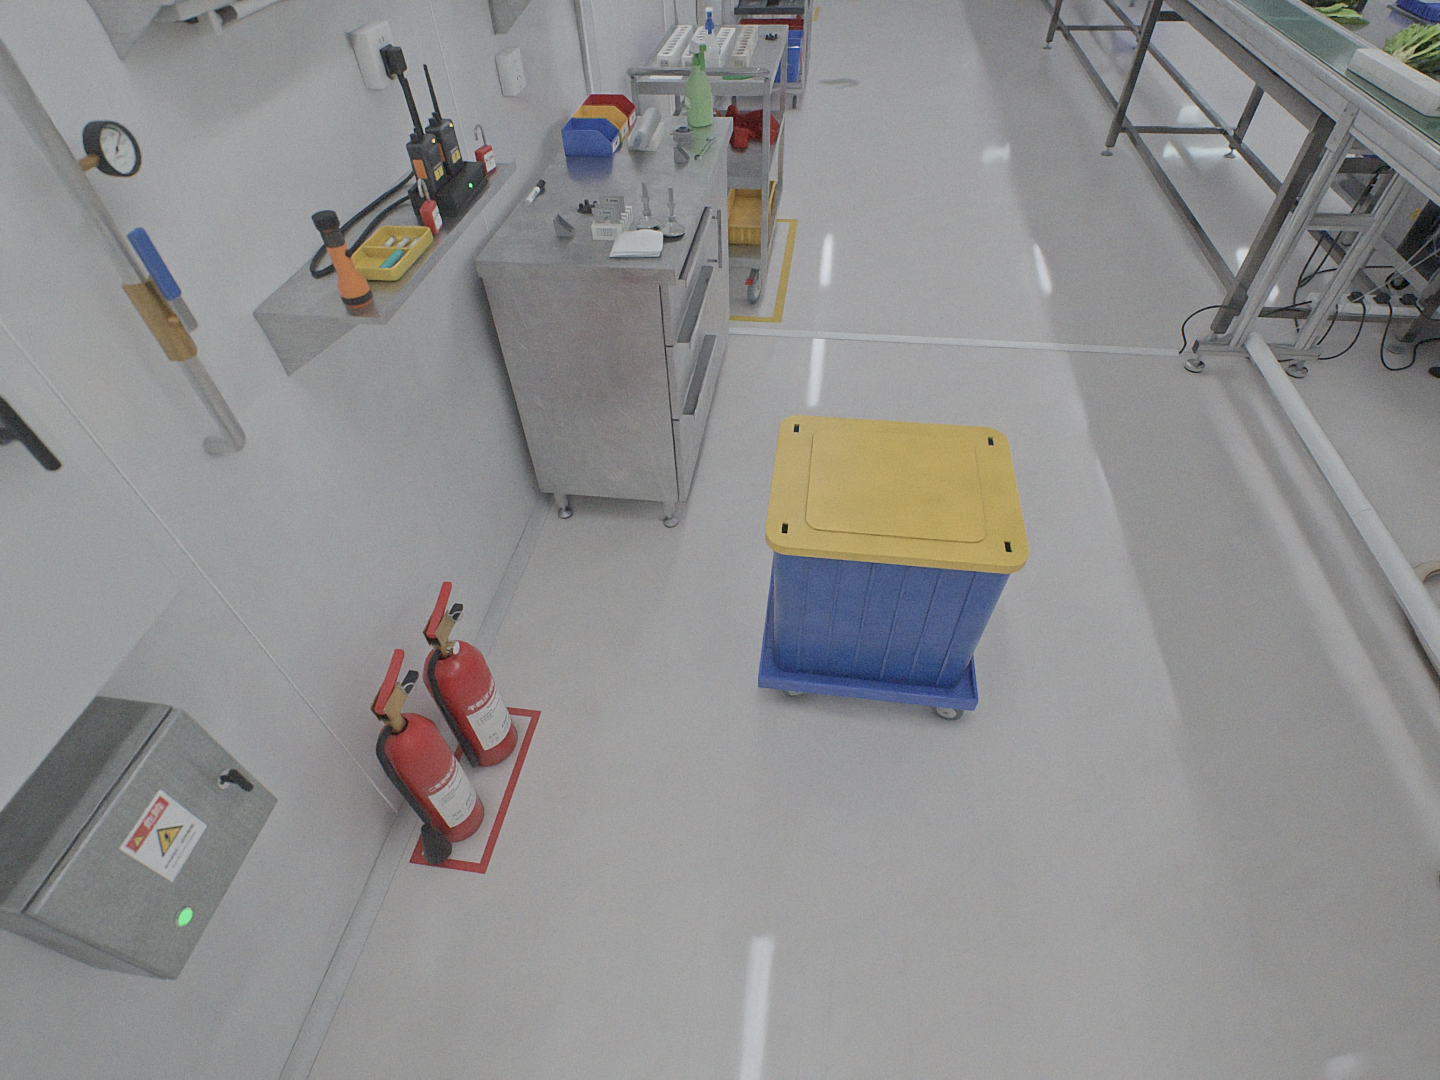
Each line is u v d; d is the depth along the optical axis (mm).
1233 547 2162
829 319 3096
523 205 1912
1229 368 2766
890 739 1781
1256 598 2032
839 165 4229
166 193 956
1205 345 2682
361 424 1408
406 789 1422
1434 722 1764
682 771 1742
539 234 1792
